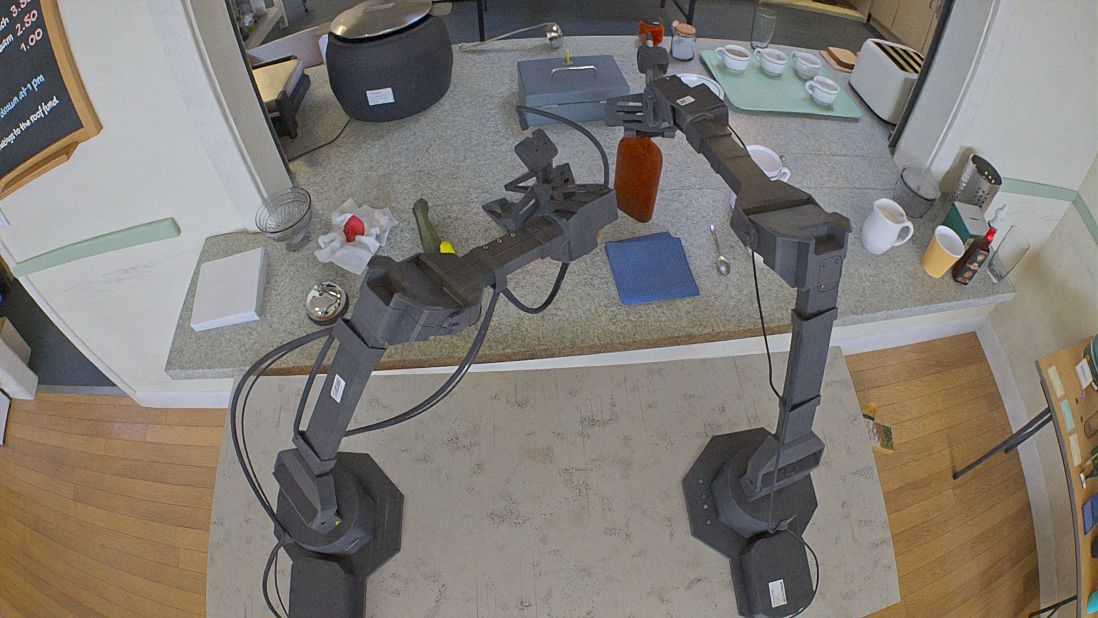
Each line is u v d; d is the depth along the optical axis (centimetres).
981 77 79.5
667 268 95.7
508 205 77.2
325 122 126.3
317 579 57.6
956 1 75.8
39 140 64.2
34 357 179.5
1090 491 75.3
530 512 69.5
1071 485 79.5
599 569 64.7
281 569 62.4
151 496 148.7
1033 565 120.3
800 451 56.2
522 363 165.2
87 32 52.6
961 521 142.0
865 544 63.8
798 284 46.7
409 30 106.2
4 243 82.9
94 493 143.9
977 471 153.0
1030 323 153.0
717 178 111.8
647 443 75.4
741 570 62.8
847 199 109.5
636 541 66.9
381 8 107.7
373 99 113.3
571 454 74.5
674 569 64.3
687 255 98.7
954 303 92.8
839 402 78.1
